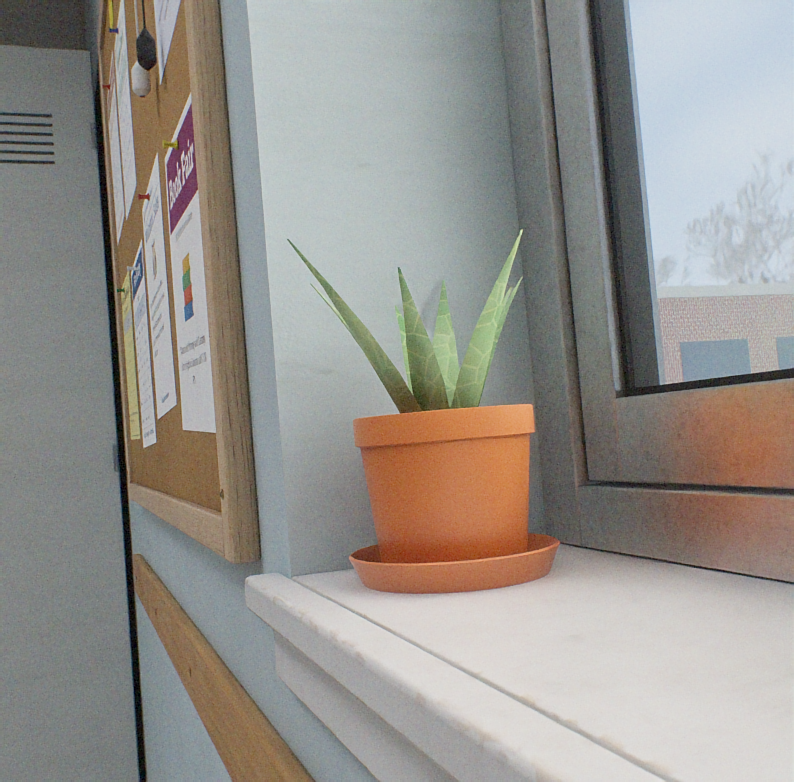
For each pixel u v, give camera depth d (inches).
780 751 8.60
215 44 26.19
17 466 79.06
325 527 22.58
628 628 13.99
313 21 23.48
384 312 23.55
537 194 23.90
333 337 23.02
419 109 24.32
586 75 22.12
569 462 23.19
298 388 22.61
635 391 21.46
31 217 80.98
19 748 77.47
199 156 26.20
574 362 23.23
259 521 25.55
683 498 18.98
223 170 25.99
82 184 82.68
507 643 13.65
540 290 24.05
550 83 23.60
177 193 33.20
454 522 18.61
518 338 24.82
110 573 80.99
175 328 36.80
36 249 80.92
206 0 26.19
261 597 20.84
